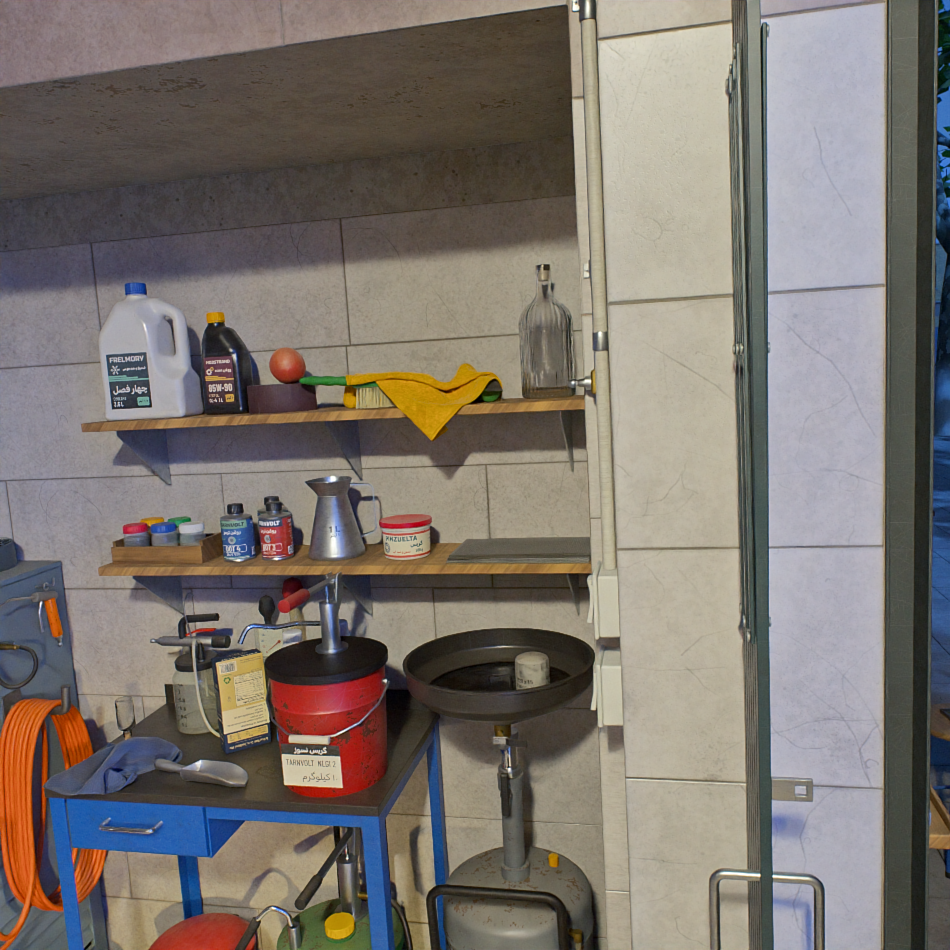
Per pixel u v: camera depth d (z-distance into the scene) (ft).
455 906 5.864
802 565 3.300
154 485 7.188
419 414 5.801
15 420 7.382
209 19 4.192
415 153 6.352
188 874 7.603
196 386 6.638
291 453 6.893
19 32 4.408
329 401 6.765
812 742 3.386
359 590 6.638
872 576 3.253
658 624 3.448
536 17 3.965
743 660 3.384
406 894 7.234
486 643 6.304
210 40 4.206
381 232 6.493
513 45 4.299
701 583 3.390
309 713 5.485
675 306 3.265
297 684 5.447
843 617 3.296
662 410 3.329
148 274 6.935
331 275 6.620
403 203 6.427
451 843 7.081
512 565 5.867
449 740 6.956
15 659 6.893
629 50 3.173
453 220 6.369
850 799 3.387
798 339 3.191
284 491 6.952
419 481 6.703
